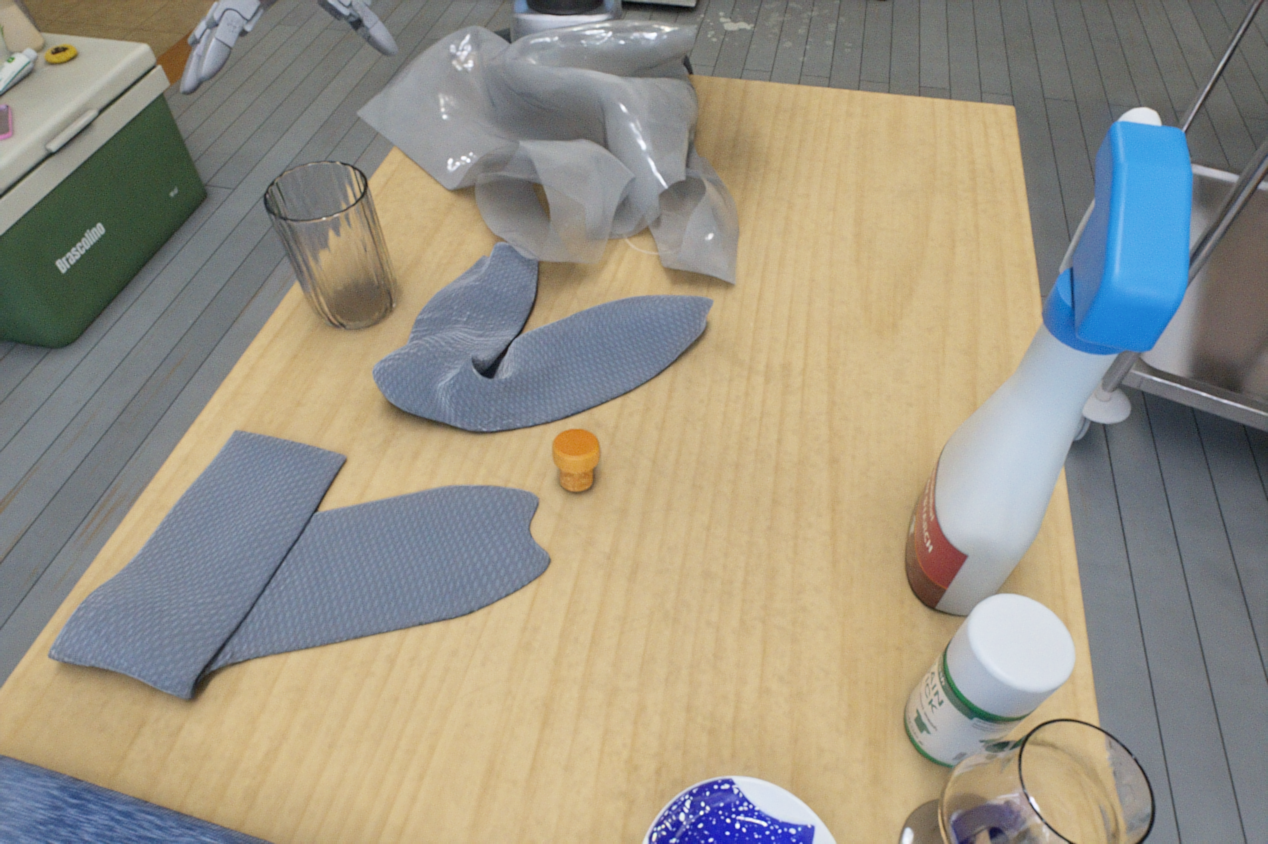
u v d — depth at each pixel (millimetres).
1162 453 1471
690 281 601
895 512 470
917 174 681
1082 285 287
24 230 1535
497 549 455
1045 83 2296
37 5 2730
